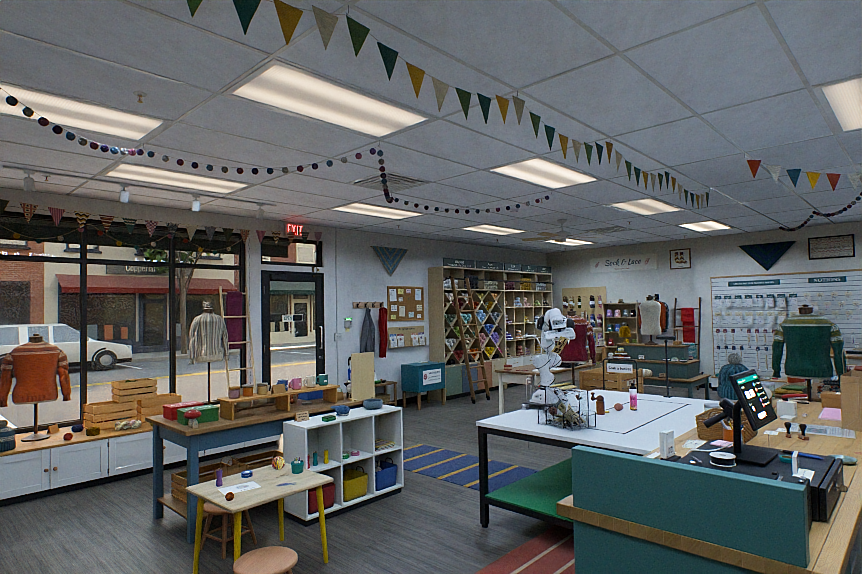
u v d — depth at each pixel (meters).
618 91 3.103
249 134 3.712
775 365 4.701
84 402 5.512
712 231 9.166
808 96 3.235
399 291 8.778
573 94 3.133
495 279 10.480
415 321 9.041
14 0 2.092
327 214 6.819
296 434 3.932
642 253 10.681
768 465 1.772
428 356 9.241
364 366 4.728
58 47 2.456
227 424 3.774
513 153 4.303
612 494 1.624
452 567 3.200
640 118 3.558
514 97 3.020
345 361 7.933
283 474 3.405
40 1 2.102
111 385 5.533
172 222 6.189
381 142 3.951
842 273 8.442
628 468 1.590
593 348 6.254
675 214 7.363
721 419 2.227
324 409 4.374
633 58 2.693
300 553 3.428
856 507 1.660
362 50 2.551
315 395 4.798
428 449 5.899
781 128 3.819
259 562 2.688
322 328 7.576
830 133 3.956
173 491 4.102
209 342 6.011
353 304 8.059
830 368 4.429
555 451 5.727
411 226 7.934
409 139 3.896
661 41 2.525
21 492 4.448
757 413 1.793
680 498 1.487
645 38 2.492
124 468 5.017
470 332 9.632
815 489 1.559
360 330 8.164
